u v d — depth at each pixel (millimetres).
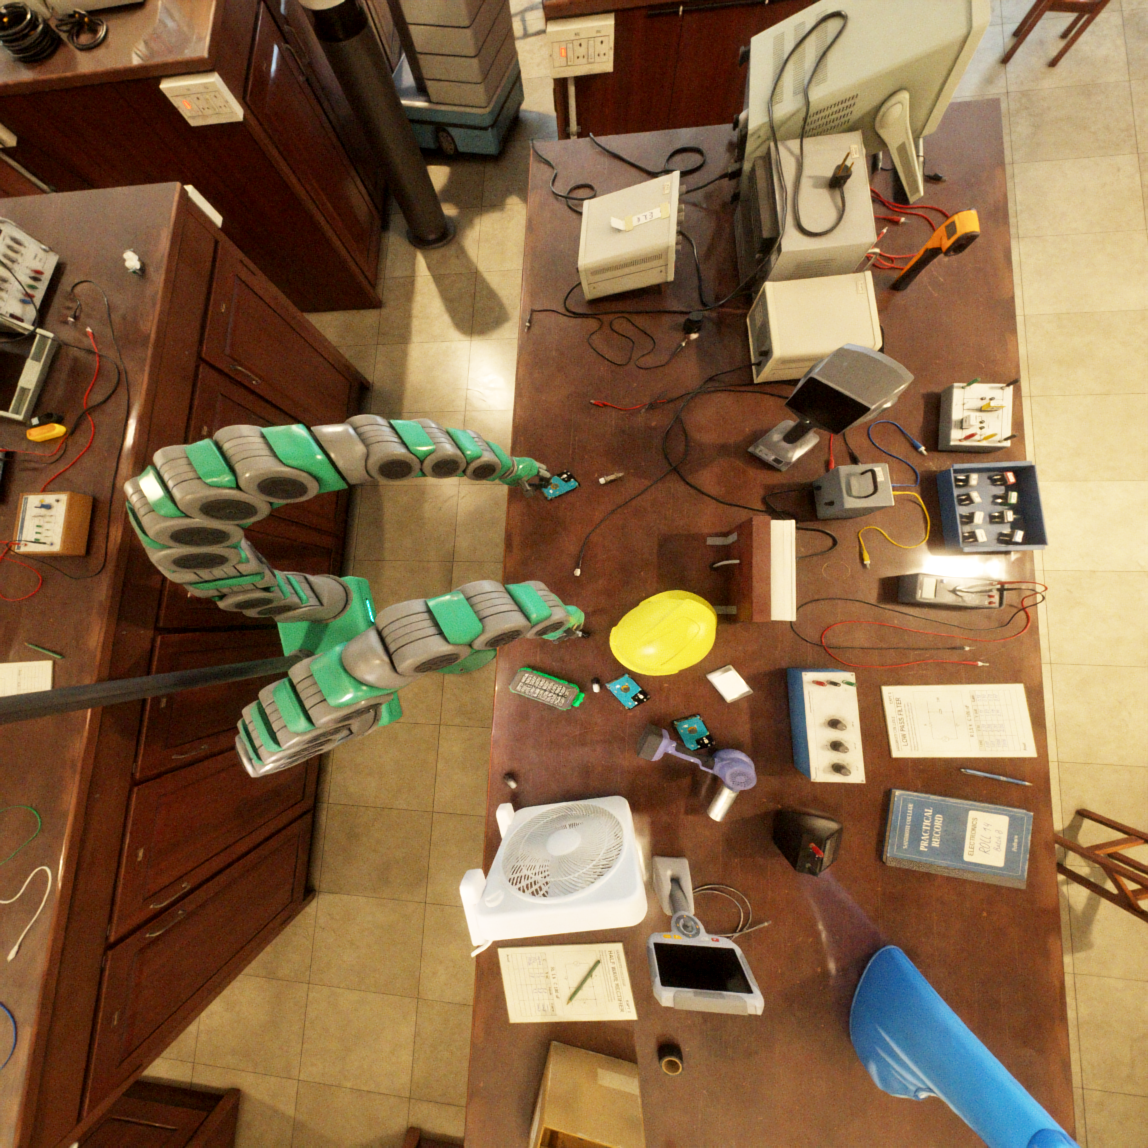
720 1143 672
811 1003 680
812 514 768
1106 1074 1334
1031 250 1655
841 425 587
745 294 830
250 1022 1637
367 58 1305
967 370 768
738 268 838
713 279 841
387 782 1687
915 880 685
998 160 807
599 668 778
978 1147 636
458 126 1829
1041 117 1712
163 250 999
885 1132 650
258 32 1212
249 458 365
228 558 479
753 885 709
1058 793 1436
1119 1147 1310
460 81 1672
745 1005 462
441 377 1869
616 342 848
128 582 958
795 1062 673
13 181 1899
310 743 381
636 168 888
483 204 1948
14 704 427
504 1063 719
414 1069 1554
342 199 1616
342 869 1667
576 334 860
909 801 687
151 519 377
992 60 1762
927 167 820
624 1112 626
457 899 1607
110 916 955
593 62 1046
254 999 1646
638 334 845
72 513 896
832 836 650
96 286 1008
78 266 1021
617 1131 601
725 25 996
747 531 674
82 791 876
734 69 1075
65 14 1116
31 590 930
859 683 727
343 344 1942
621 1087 658
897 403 775
